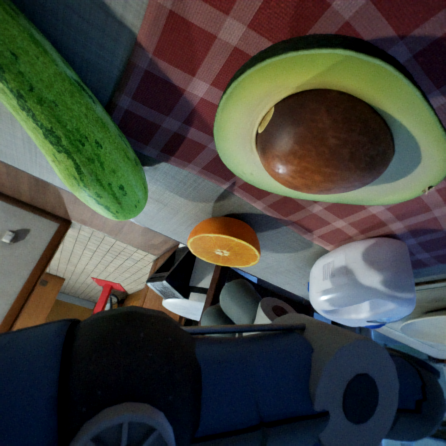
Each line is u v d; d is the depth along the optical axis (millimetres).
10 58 105
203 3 102
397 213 190
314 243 253
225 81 128
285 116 87
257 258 234
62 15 115
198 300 797
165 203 241
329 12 97
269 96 90
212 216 246
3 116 179
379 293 188
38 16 117
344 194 125
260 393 55
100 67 135
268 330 68
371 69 76
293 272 326
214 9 103
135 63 128
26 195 1848
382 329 485
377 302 219
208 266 854
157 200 239
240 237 208
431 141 92
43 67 113
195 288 820
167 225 279
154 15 108
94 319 52
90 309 5678
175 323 61
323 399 56
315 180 94
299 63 78
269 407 54
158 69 129
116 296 4463
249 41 111
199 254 253
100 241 2375
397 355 85
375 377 62
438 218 186
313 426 54
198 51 118
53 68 116
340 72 78
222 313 166
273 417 52
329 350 60
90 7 111
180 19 108
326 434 56
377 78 77
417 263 247
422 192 114
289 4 97
